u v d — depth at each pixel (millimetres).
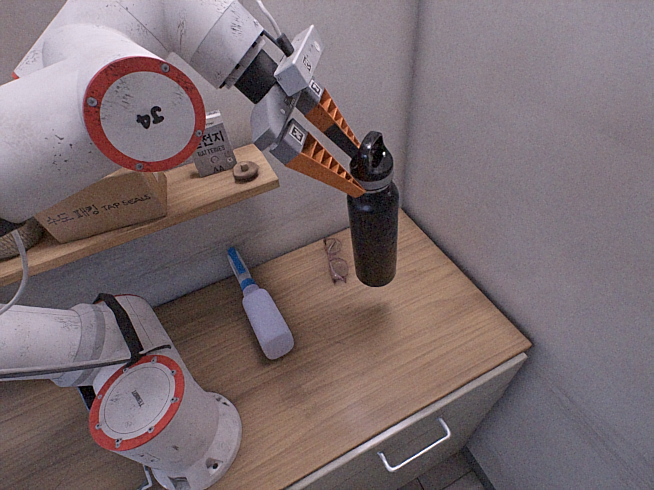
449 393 621
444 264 803
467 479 1218
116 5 289
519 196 568
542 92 465
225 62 334
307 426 599
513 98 509
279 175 720
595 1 374
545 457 788
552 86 450
